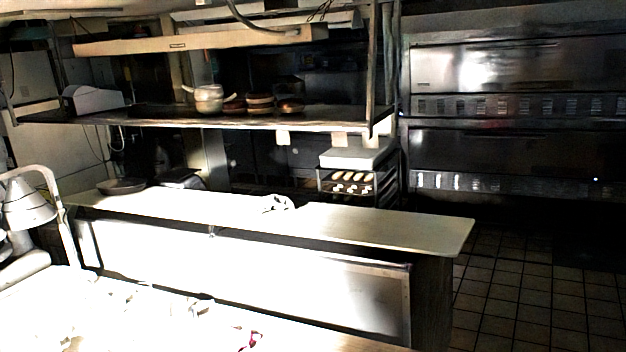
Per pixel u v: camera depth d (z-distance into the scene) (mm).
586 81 3460
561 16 3271
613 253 3637
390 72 3977
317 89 5863
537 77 3595
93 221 2413
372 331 1830
